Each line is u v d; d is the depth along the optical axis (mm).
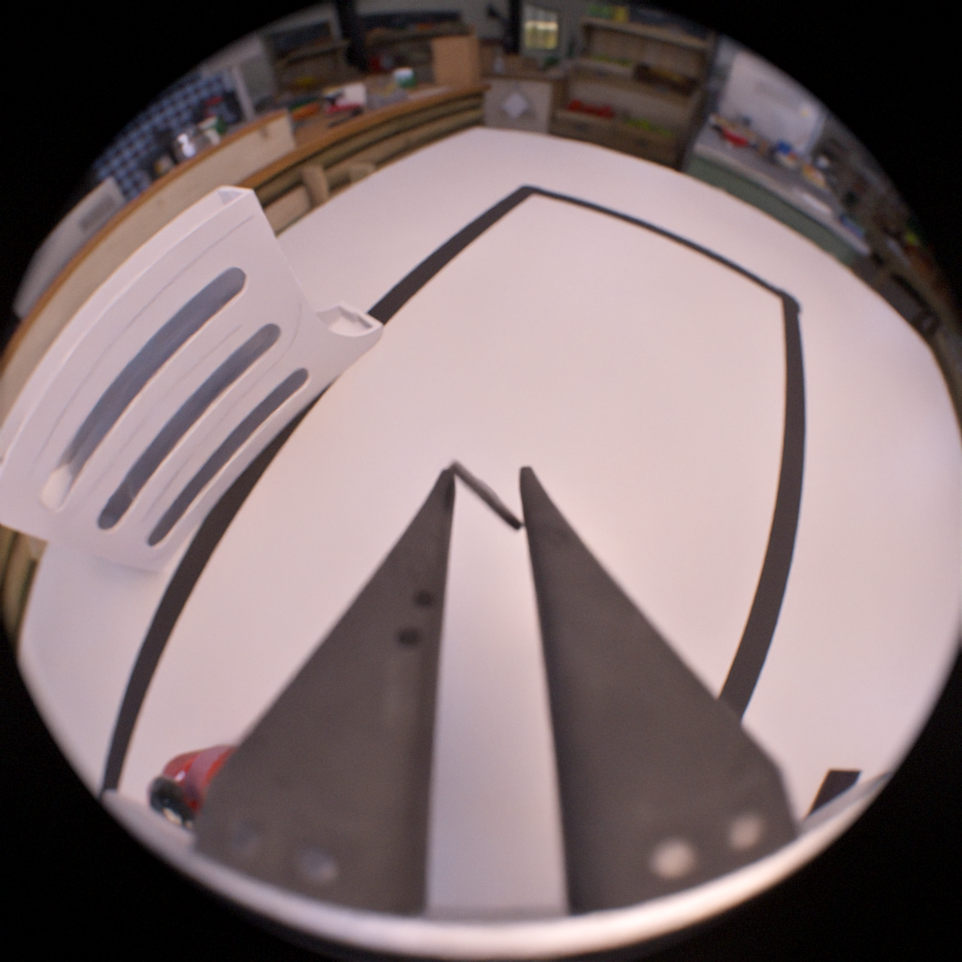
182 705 187
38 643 182
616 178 467
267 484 259
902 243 1082
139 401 149
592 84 1334
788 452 257
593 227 387
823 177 3873
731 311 327
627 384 285
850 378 295
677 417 272
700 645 204
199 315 196
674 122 1330
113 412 165
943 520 213
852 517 230
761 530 232
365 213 422
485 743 188
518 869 146
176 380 167
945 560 192
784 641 197
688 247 377
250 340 244
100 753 147
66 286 264
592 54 1163
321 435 274
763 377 290
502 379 289
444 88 784
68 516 127
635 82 1194
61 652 185
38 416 87
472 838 159
